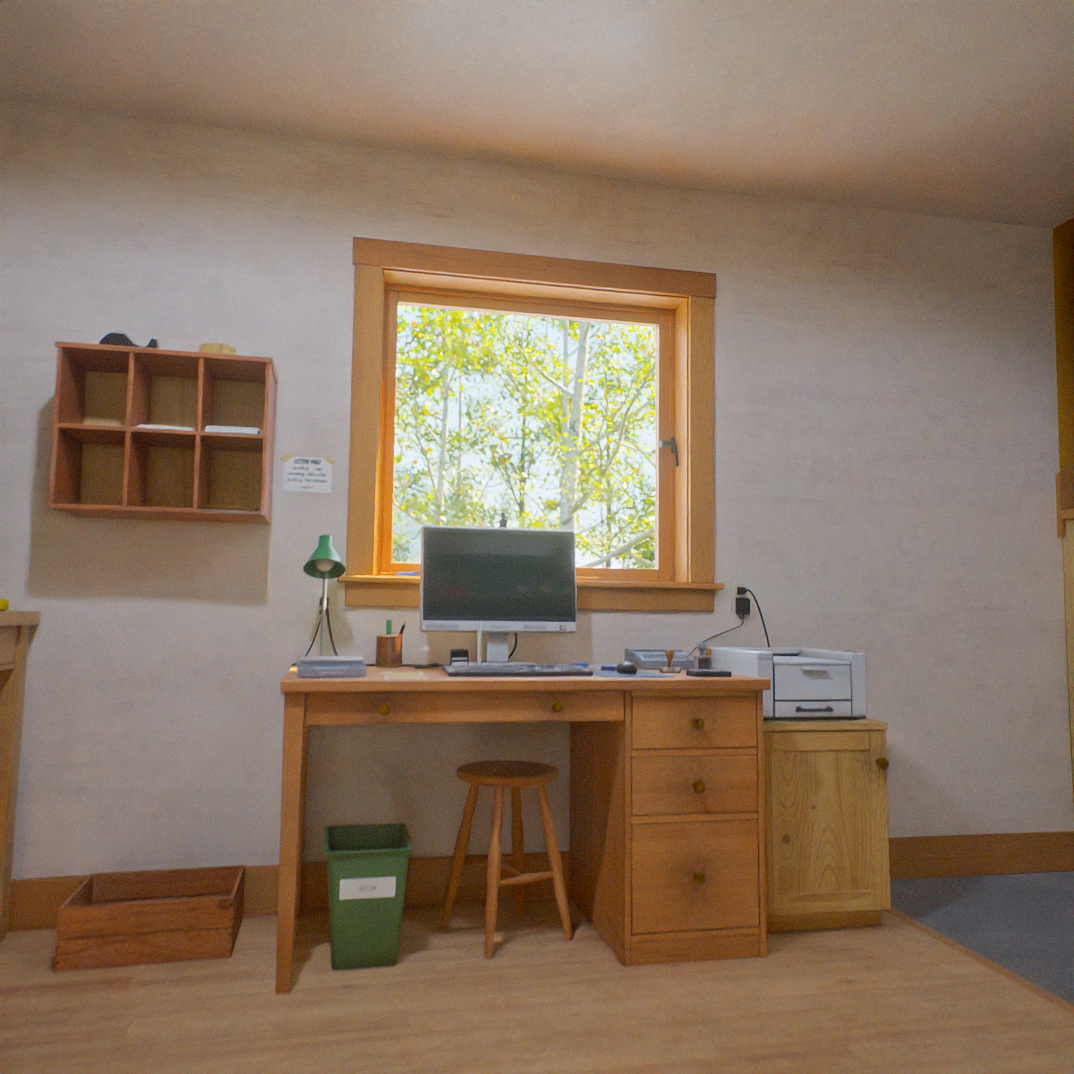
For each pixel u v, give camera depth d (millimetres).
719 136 2835
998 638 3296
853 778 2619
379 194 2925
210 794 2669
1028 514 3366
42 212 2698
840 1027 1990
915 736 3191
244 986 2159
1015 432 3383
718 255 3174
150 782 2636
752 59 2447
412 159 2959
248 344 2796
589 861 2634
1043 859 3240
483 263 2963
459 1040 1899
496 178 3017
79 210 2721
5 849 2438
